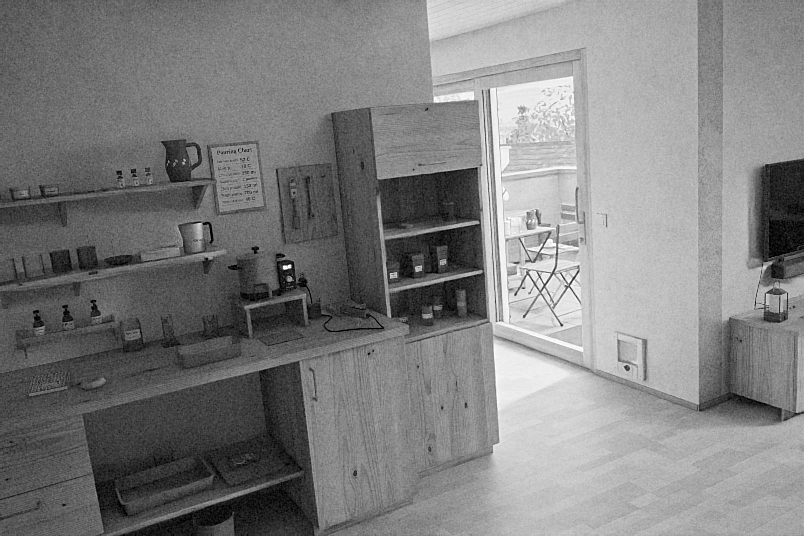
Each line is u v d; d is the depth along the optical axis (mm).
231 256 3287
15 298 2875
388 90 3565
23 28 2763
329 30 3372
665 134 3903
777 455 3460
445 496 3357
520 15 4695
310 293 3397
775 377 3810
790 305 4105
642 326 4294
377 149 3111
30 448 2421
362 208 3308
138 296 3108
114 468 3156
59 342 2977
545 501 3236
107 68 2927
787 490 3148
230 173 3222
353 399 3013
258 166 3281
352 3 3410
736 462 3429
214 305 3279
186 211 3160
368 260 3348
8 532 2423
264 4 3206
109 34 2914
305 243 3457
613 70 4149
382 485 3143
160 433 3236
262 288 3095
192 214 3175
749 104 3891
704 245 3864
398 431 3146
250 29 3191
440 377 3439
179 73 3068
